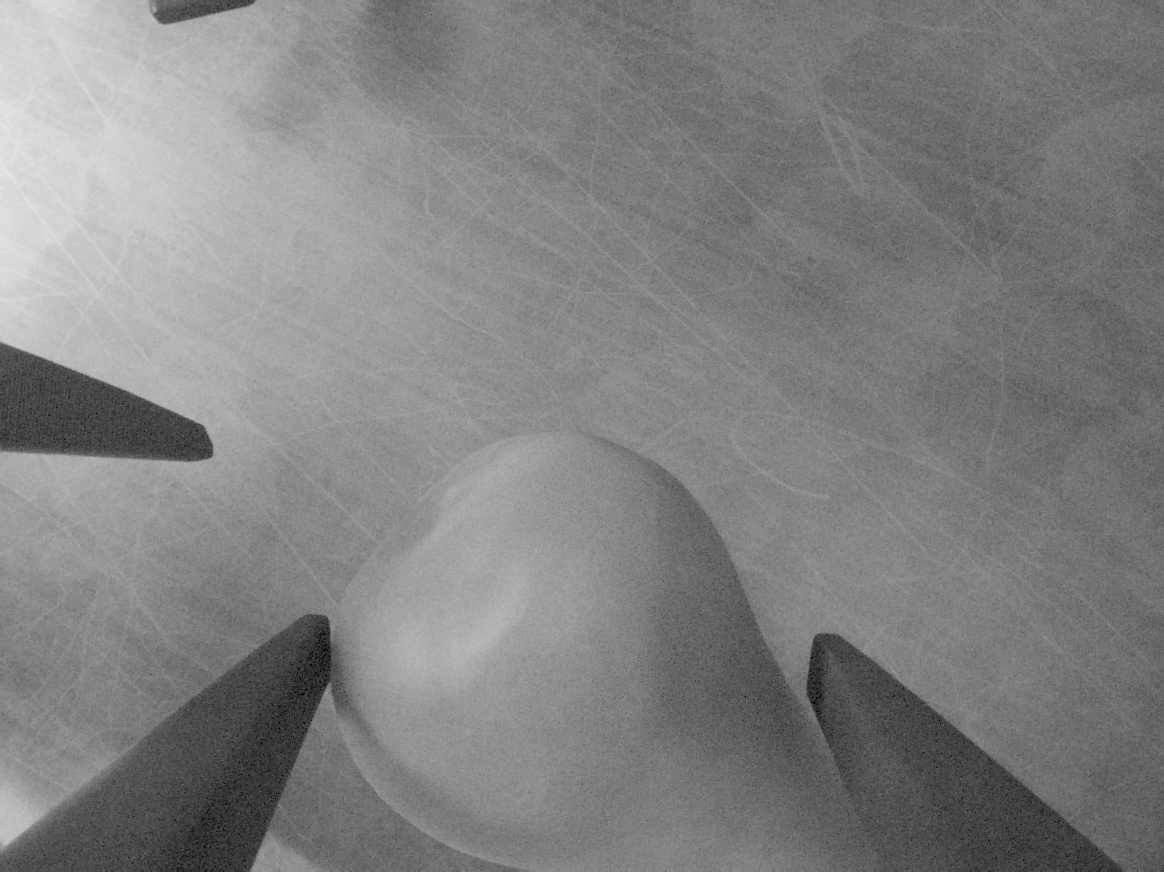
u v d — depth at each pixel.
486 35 0.267
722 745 0.137
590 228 0.257
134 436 0.117
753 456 0.245
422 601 0.132
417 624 0.131
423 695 0.127
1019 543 0.240
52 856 0.095
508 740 0.124
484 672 0.125
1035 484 0.243
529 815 0.128
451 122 0.263
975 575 0.239
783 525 0.242
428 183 0.260
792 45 0.265
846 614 0.237
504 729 0.124
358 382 0.250
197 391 0.250
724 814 0.140
